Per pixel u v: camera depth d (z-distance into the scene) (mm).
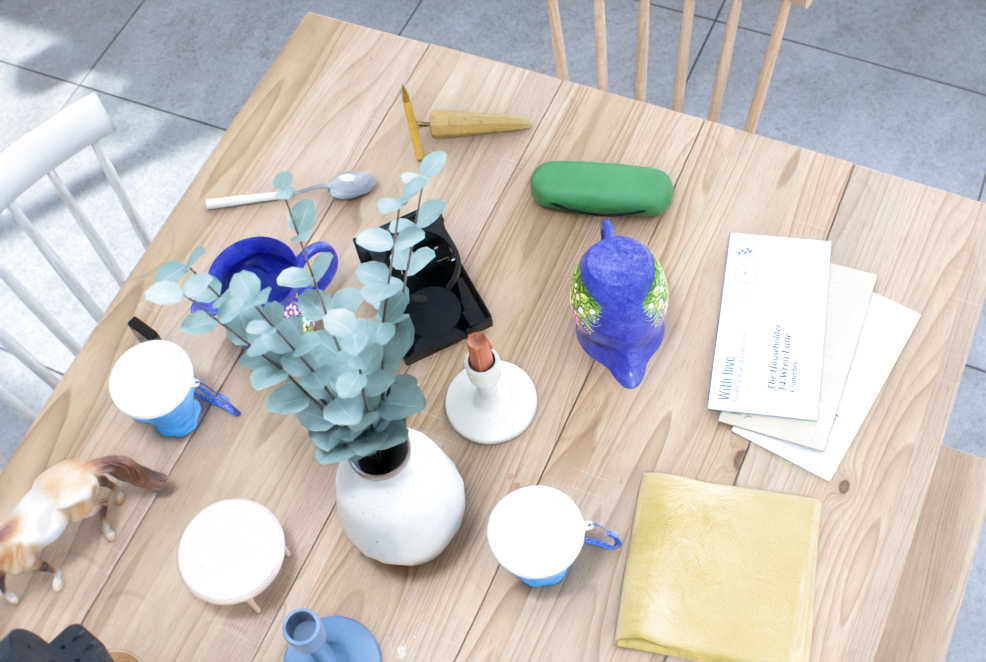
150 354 1266
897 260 1342
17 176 1502
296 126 1519
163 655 1199
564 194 1383
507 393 1291
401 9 2634
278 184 964
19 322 2327
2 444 2197
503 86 1518
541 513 1139
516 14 2594
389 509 1095
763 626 1152
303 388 999
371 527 1108
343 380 913
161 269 937
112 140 2532
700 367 1301
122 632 1215
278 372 968
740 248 1364
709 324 1325
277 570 1170
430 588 1209
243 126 1528
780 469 1235
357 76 1550
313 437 1039
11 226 2446
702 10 2551
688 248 1376
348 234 1430
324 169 1481
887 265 1340
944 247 1345
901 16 2495
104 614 1226
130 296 1417
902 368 1277
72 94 2612
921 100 2382
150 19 2699
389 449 1209
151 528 1269
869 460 1230
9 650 871
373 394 948
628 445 1265
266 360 1005
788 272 1340
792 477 1230
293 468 1288
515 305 1361
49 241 2417
